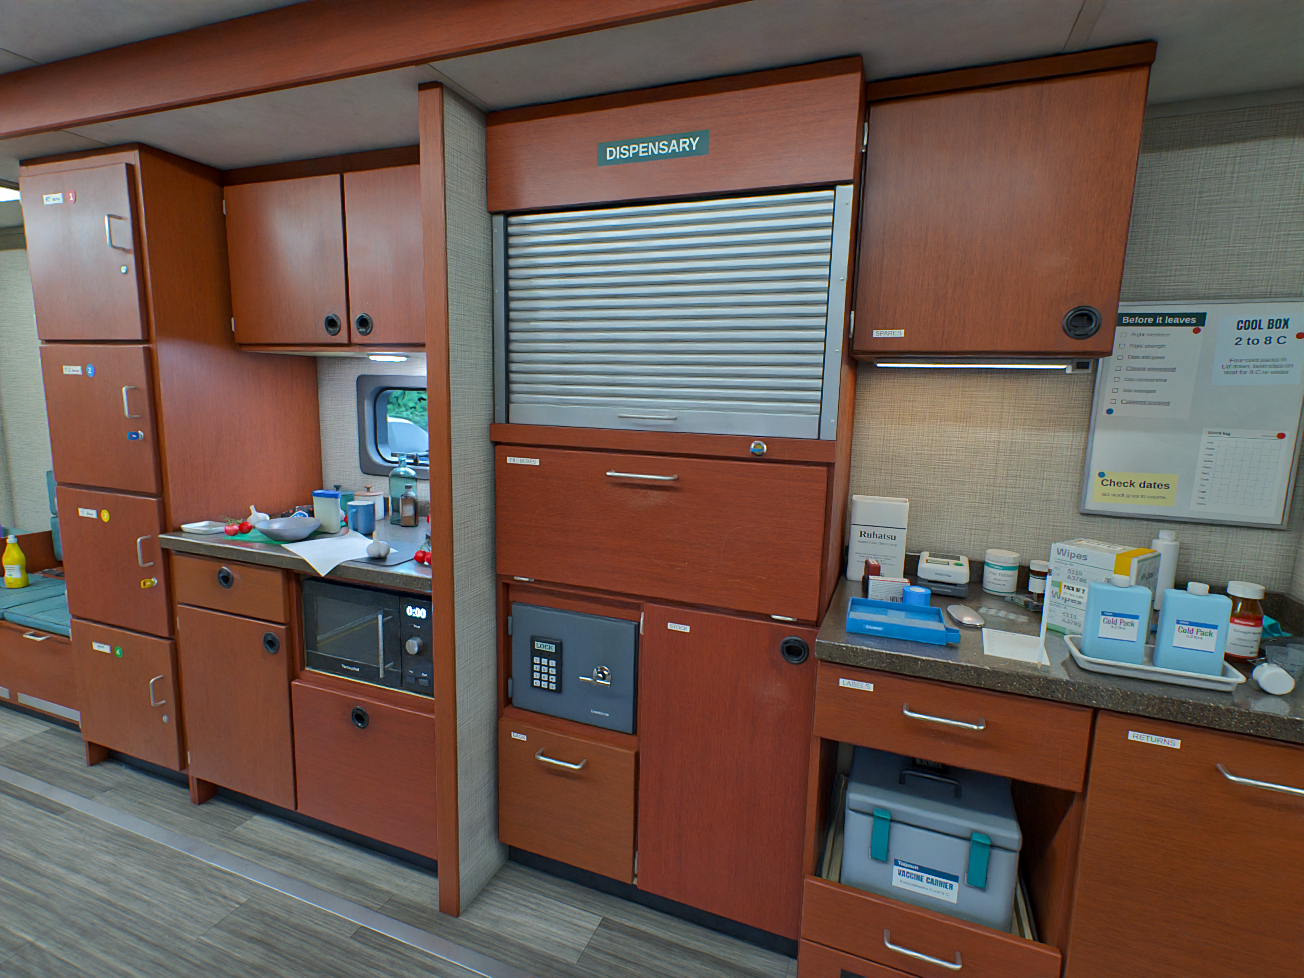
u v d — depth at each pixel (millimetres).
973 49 1226
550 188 1511
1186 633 1116
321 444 2471
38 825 2018
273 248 1991
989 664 1162
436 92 1409
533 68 1339
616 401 1552
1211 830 1075
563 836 1736
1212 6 1084
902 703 1229
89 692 2229
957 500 1684
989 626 1355
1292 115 1362
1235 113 1393
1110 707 1089
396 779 1755
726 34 1193
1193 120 1419
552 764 1719
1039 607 1451
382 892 1779
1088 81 1217
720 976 1551
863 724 1262
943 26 1153
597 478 1562
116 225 1877
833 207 1309
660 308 1485
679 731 1569
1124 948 1145
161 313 1919
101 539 2096
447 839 1677
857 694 1258
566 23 1182
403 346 1885
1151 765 1094
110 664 2164
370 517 2023
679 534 1503
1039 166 1260
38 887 1778
